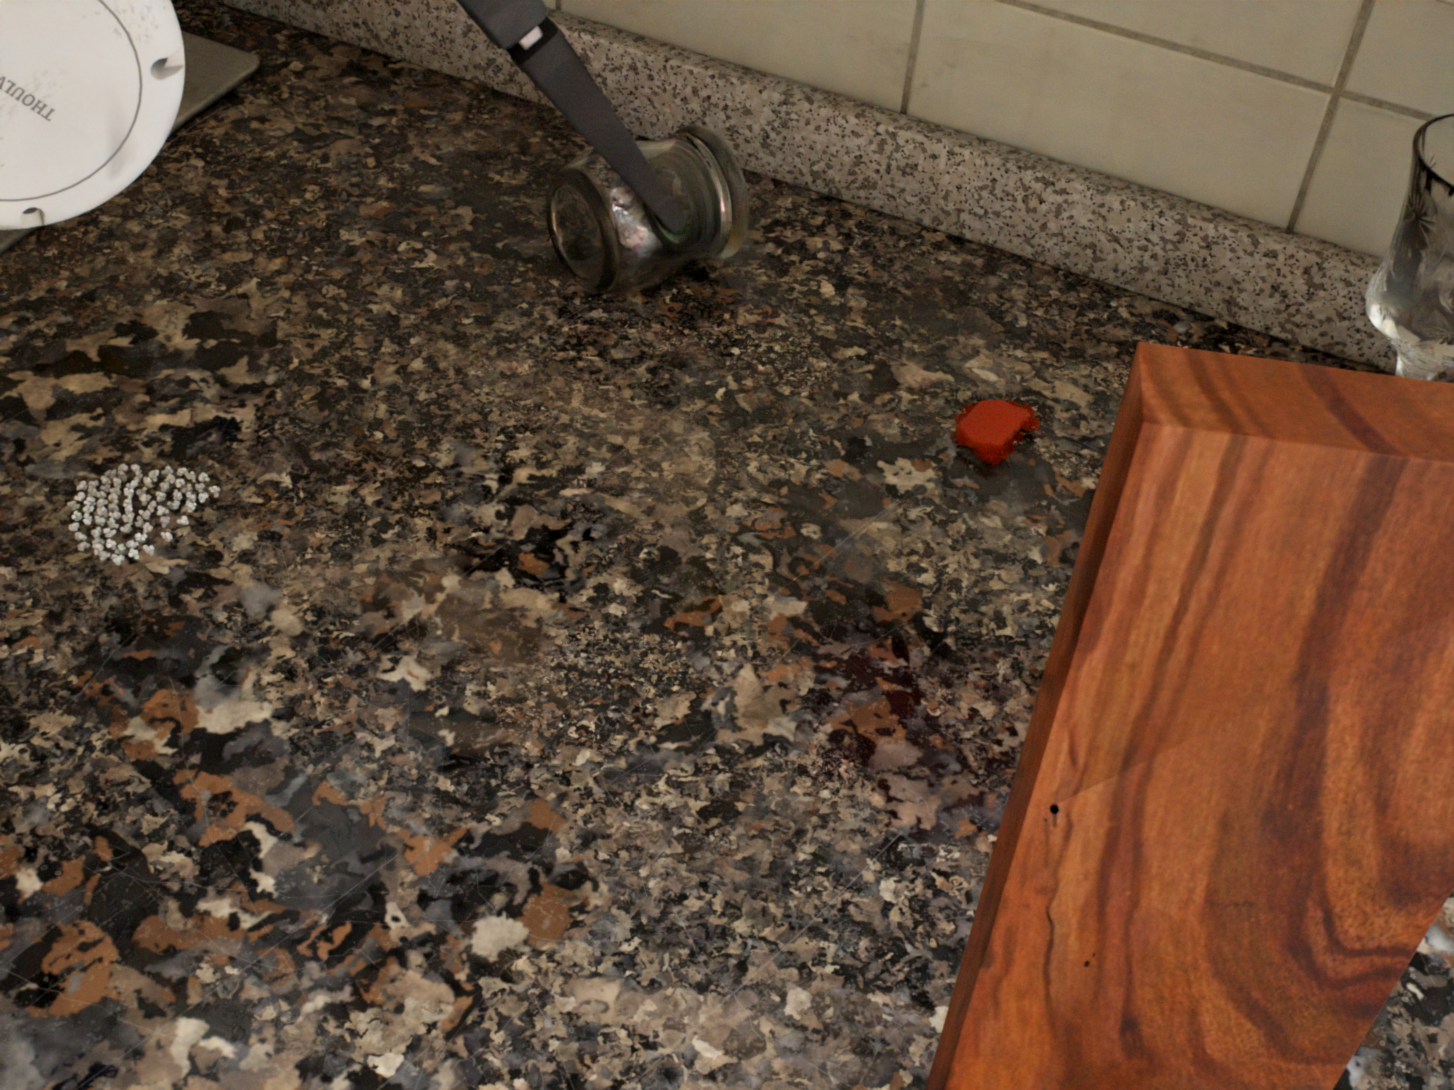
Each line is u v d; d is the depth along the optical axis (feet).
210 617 2.259
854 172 3.014
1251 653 1.204
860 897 2.025
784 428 2.612
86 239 2.819
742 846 2.064
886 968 1.959
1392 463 1.078
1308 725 1.246
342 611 2.283
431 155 3.069
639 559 2.392
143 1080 1.799
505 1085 1.824
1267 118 2.709
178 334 2.664
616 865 2.031
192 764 2.089
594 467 2.519
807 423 2.624
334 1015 1.867
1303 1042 1.517
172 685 2.174
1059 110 2.849
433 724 2.160
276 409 2.558
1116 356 2.800
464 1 2.259
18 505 2.378
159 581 2.297
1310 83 2.650
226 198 2.929
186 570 2.315
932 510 2.507
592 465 2.522
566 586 2.345
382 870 2.002
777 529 2.455
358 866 2.004
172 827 2.023
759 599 2.355
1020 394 2.712
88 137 1.650
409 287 2.791
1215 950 1.441
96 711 2.136
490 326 2.735
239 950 1.915
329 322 2.712
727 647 2.288
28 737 2.100
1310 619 1.175
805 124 2.996
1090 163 2.884
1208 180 2.814
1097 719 1.268
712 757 2.156
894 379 2.715
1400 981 1.997
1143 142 2.821
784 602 2.354
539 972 1.923
